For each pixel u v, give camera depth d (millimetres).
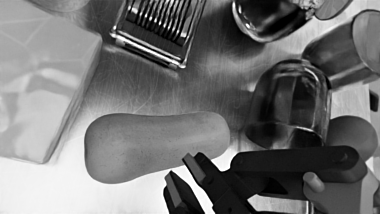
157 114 264
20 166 212
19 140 174
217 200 117
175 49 281
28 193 211
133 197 239
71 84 193
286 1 253
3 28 185
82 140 233
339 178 96
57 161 222
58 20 199
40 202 212
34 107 181
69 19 250
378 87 764
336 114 362
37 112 181
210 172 141
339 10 229
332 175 96
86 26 255
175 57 267
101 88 248
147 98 263
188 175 263
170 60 268
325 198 98
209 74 298
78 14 255
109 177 193
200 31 305
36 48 189
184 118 229
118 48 263
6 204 205
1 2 188
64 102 189
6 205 205
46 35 194
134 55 268
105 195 231
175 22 265
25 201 209
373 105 884
